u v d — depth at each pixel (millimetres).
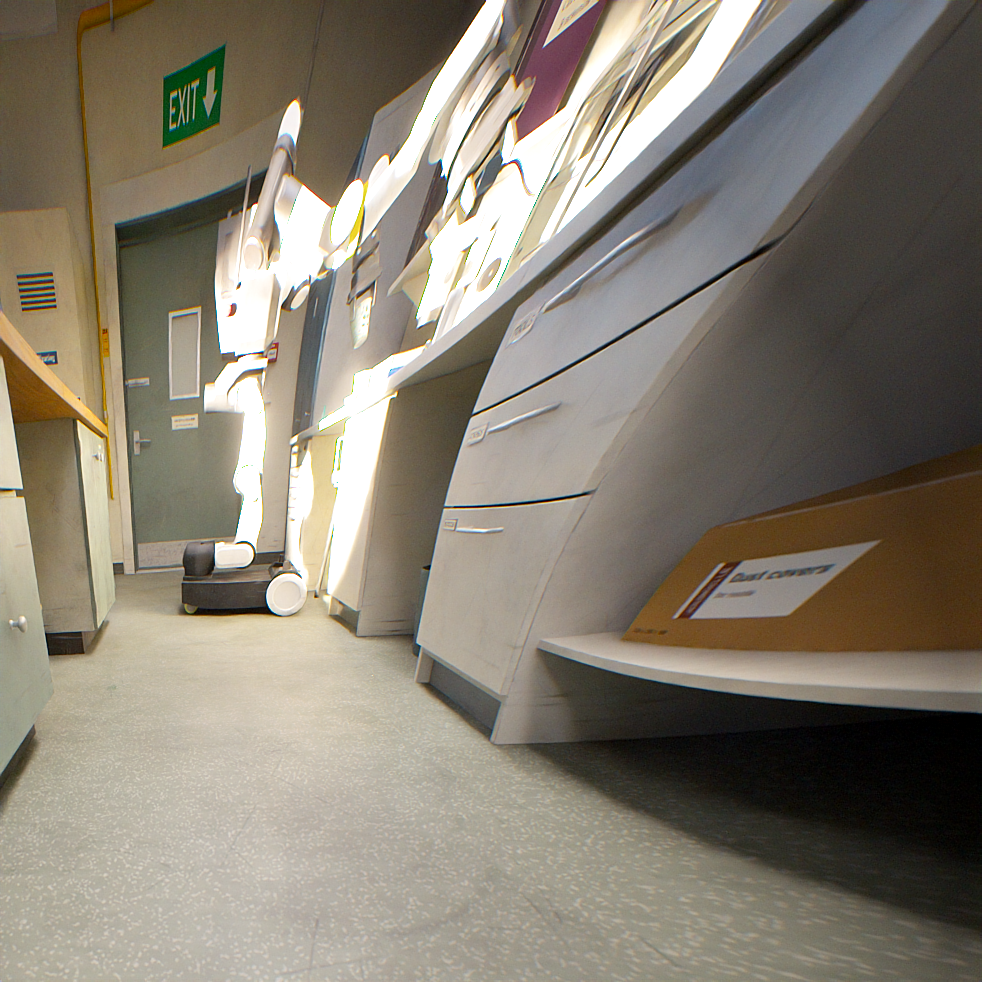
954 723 1165
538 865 854
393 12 3492
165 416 4258
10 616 1101
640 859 857
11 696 1093
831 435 990
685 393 951
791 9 986
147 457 4416
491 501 1221
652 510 1012
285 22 3494
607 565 1048
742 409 966
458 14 3504
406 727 1365
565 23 2401
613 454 976
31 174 3686
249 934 765
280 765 1229
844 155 890
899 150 894
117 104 3581
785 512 911
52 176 3677
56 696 1809
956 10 869
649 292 1004
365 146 3025
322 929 765
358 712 1478
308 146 3582
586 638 1085
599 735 1215
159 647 2308
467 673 1319
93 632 2548
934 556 821
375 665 1844
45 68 3584
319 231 2044
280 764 1233
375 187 2024
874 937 746
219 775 1207
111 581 2699
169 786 1178
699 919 753
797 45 981
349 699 1572
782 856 863
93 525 2175
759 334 935
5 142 3668
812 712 1183
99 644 2441
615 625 1099
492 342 1572
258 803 1085
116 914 821
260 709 1556
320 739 1339
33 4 3528
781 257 911
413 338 3114
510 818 975
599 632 1106
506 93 1935
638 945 711
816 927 753
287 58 3516
